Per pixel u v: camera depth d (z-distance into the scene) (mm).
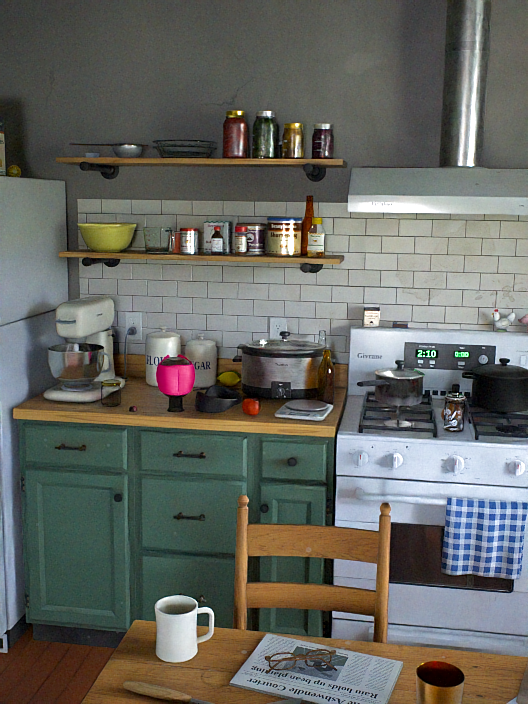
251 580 2879
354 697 1471
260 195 3249
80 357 2933
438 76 3070
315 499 2770
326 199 3212
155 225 3335
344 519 2746
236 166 3200
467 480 2662
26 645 3085
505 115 3057
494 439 2713
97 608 2980
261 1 3123
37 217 3077
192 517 2819
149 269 3370
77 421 2846
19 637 3103
